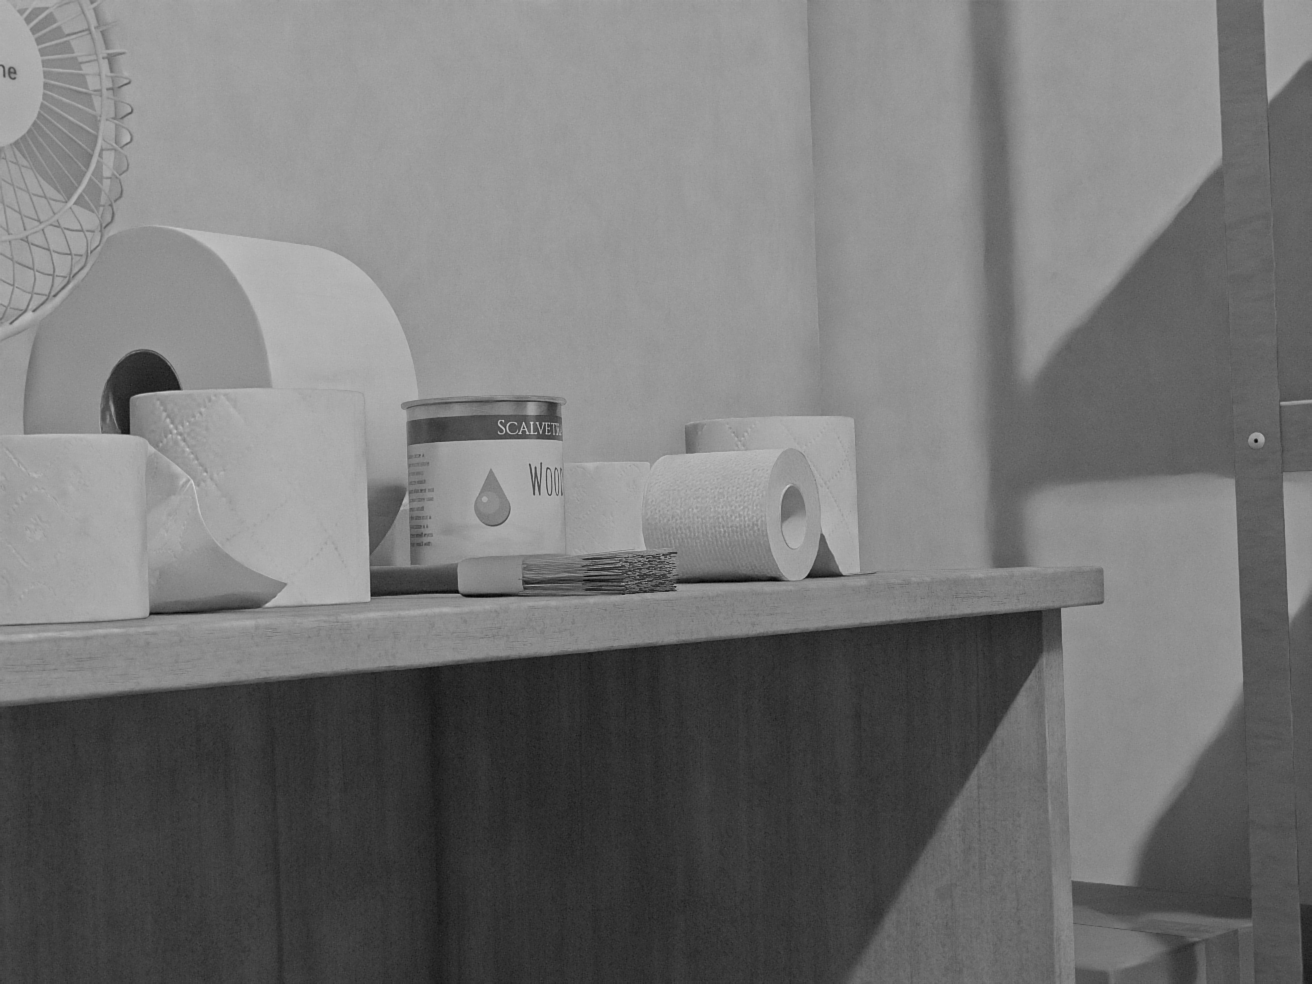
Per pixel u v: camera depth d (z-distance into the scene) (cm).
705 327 190.9
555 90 176.3
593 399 178.5
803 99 204.5
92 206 107.7
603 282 180.1
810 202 204.7
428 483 112.7
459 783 158.9
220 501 92.5
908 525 198.4
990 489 192.8
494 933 156.6
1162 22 181.7
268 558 92.7
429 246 164.0
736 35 196.4
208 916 143.6
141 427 94.6
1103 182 185.3
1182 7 180.5
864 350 201.5
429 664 84.3
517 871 155.1
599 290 179.6
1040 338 189.4
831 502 129.0
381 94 160.7
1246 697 135.1
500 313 170.0
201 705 143.9
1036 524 189.8
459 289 166.4
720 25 194.5
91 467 80.0
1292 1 174.2
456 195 166.6
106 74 108.7
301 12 154.7
